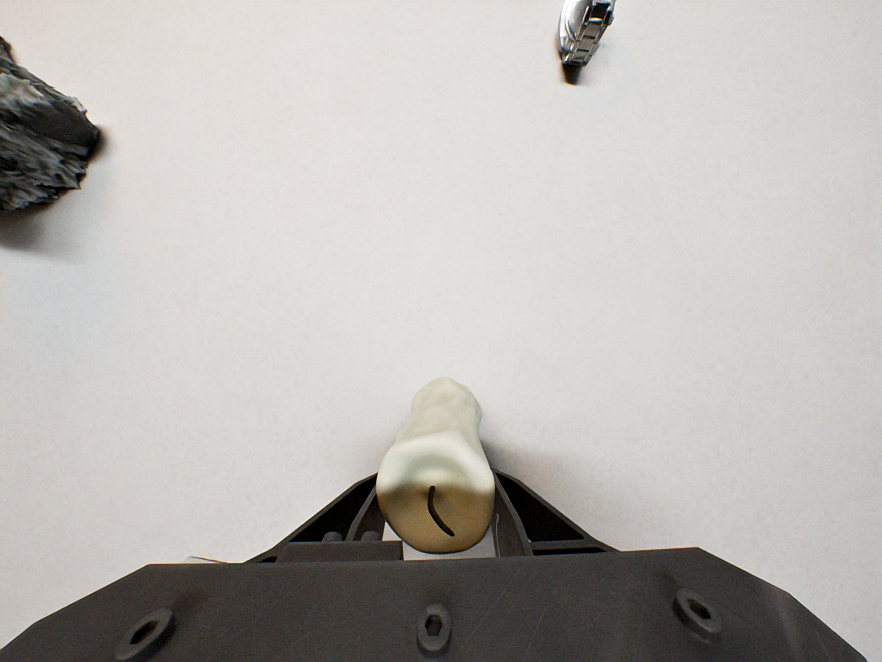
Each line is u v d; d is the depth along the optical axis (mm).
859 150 190
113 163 201
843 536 177
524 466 184
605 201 192
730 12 197
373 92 199
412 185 195
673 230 190
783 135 191
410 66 200
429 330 190
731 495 180
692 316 186
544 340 188
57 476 190
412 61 200
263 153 198
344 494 82
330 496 185
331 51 201
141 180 199
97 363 193
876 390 181
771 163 191
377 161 196
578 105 195
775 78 194
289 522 185
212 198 197
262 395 190
